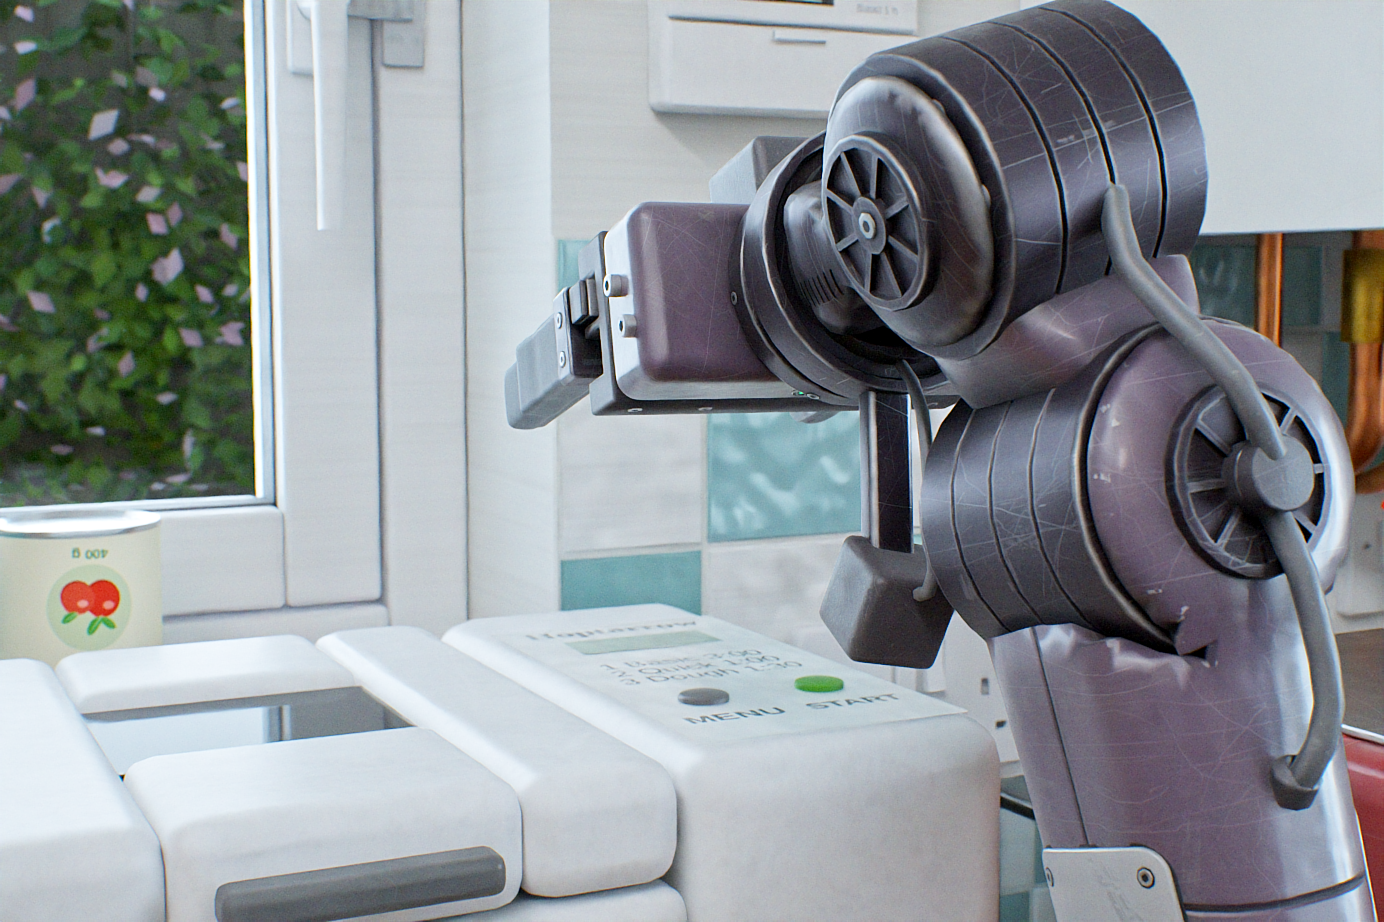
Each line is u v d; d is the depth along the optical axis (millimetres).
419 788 526
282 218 948
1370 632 688
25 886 472
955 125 368
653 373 461
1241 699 364
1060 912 397
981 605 406
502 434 949
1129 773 369
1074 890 389
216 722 670
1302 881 363
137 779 546
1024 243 365
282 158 945
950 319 383
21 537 807
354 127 960
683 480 909
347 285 965
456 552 999
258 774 541
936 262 375
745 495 926
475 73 964
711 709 619
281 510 967
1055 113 369
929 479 415
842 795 579
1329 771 370
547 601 900
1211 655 364
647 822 549
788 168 448
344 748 571
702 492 917
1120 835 373
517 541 935
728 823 563
